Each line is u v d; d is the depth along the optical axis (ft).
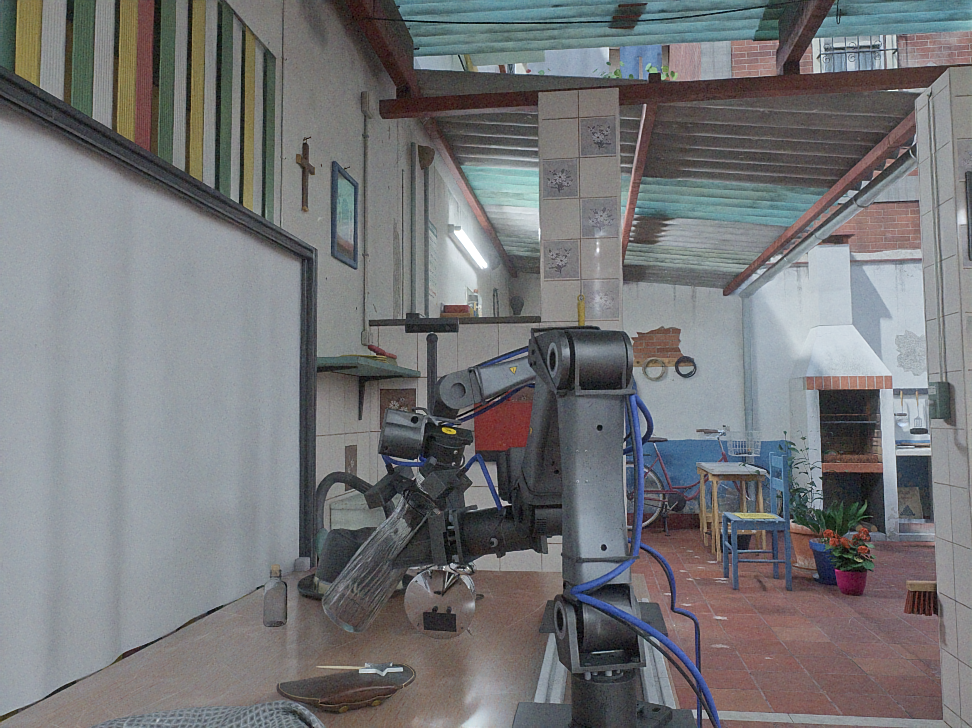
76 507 3.571
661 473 25.742
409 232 12.122
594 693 2.481
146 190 4.173
